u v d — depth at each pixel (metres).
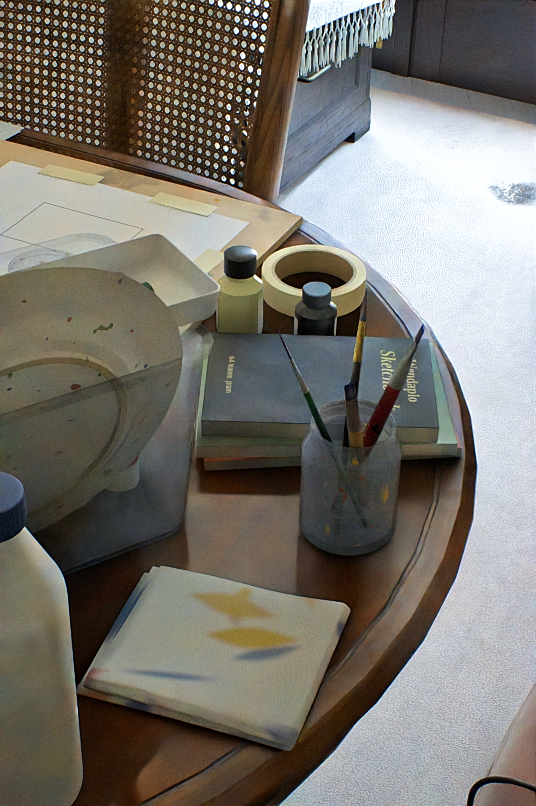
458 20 3.463
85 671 0.941
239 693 0.913
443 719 1.872
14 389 0.887
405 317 1.313
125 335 0.925
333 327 1.258
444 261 2.871
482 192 3.125
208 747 0.890
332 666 0.949
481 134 3.373
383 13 3.198
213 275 1.351
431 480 1.115
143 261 1.039
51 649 0.762
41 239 1.399
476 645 1.985
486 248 2.919
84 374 0.913
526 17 3.374
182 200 1.471
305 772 0.980
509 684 1.926
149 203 1.466
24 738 0.785
